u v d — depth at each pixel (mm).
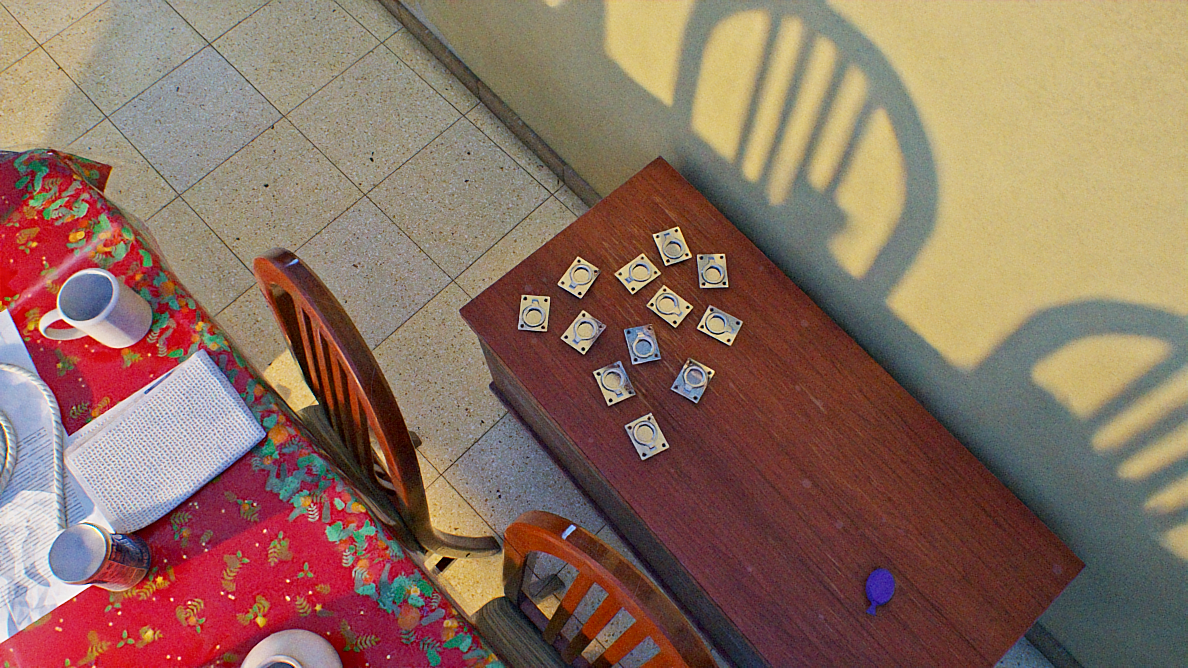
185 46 2273
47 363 1149
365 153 2150
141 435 1101
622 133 1688
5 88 2229
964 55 898
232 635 1023
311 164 2139
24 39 2286
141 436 1100
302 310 961
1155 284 897
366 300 2006
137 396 1125
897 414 1354
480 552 1663
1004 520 1294
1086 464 1202
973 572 1267
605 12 1428
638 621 788
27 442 1109
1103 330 1003
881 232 1225
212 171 2134
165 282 1189
